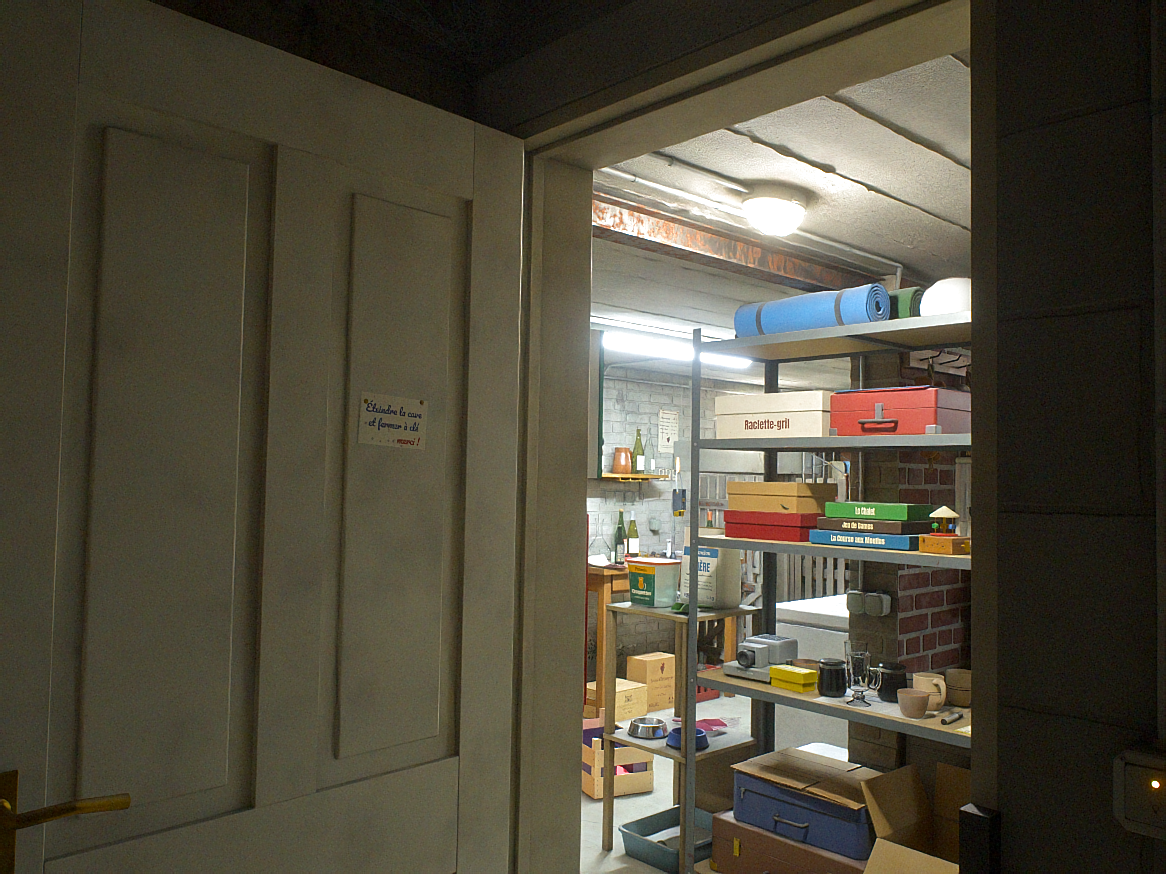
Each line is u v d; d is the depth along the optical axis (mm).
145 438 1137
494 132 1549
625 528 6209
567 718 1699
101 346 1102
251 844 1220
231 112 1218
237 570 1225
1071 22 950
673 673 5791
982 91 1016
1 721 1014
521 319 1646
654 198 2432
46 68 1058
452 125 1485
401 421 1410
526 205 1659
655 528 6325
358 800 1338
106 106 1116
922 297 2955
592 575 5424
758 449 3551
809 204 2461
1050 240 956
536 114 1583
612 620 3589
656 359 5705
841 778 3088
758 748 3553
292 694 1267
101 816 1098
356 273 1358
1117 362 904
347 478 1342
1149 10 897
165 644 1150
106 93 1106
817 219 2602
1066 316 941
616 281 3487
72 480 1082
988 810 969
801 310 3022
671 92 1400
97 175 1108
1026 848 946
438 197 1477
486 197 1534
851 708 2811
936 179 2246
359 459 1356
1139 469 886
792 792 3020
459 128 1495
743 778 3158
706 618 3364
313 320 1300
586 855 3507
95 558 1093
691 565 3271
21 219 1037
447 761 1455
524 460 1638
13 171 1032
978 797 984
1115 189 912
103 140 1113
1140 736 875
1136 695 879
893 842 2831
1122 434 898
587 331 1753
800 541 3063
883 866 2702
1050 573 941
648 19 1394
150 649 1137
